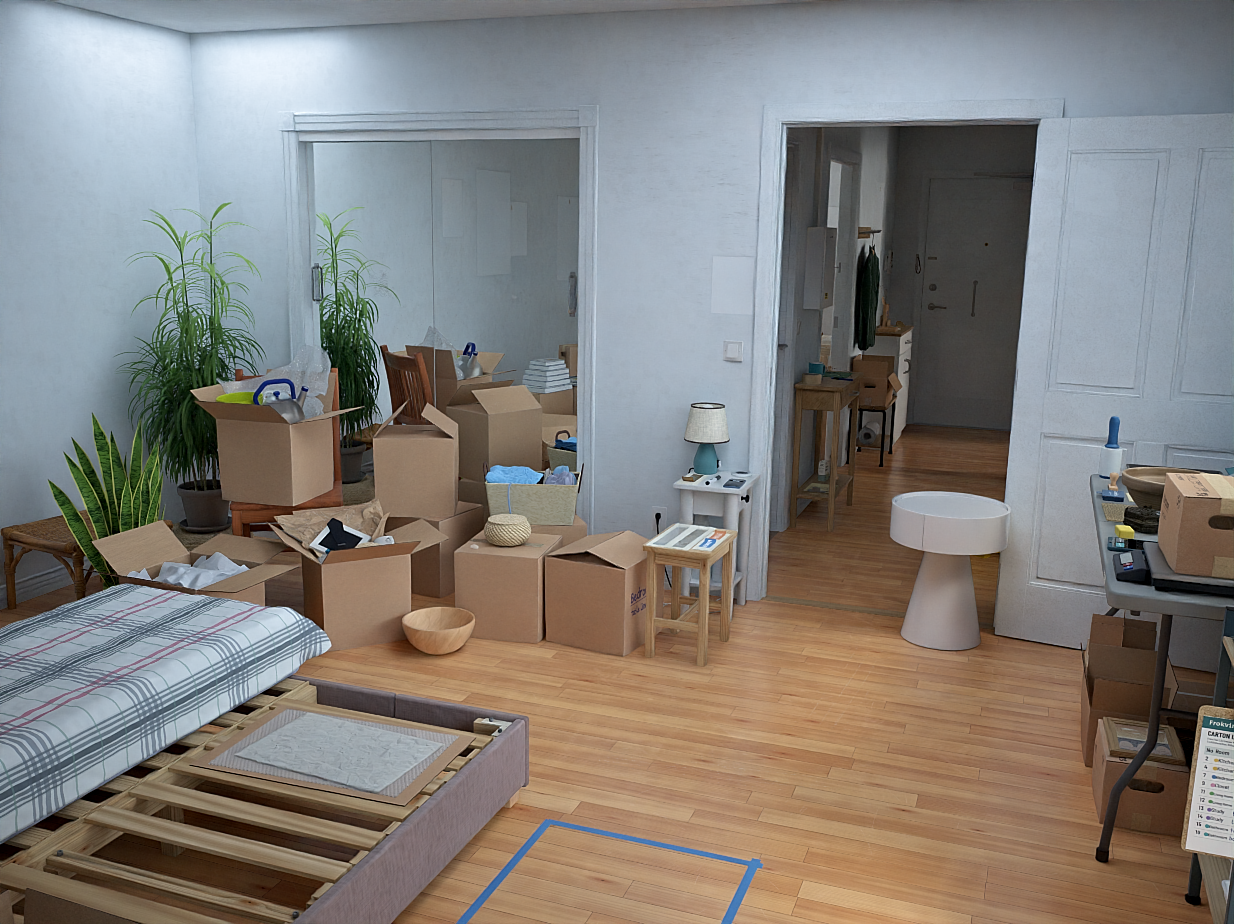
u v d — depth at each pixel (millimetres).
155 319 5514
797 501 6572
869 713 3919
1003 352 9433
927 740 3719
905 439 9066
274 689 3452
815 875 2931
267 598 5004
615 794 3331
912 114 4468
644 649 4476
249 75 5487
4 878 2426
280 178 5536
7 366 4747
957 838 3122
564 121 4971
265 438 4740
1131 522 3388
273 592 5085
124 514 4525
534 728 3758
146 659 3087
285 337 5700
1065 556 4502
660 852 3027
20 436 4839
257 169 5571
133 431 5249
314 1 4696
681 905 2792
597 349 5130
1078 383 4366
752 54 4648
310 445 4868
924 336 9628
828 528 6256
